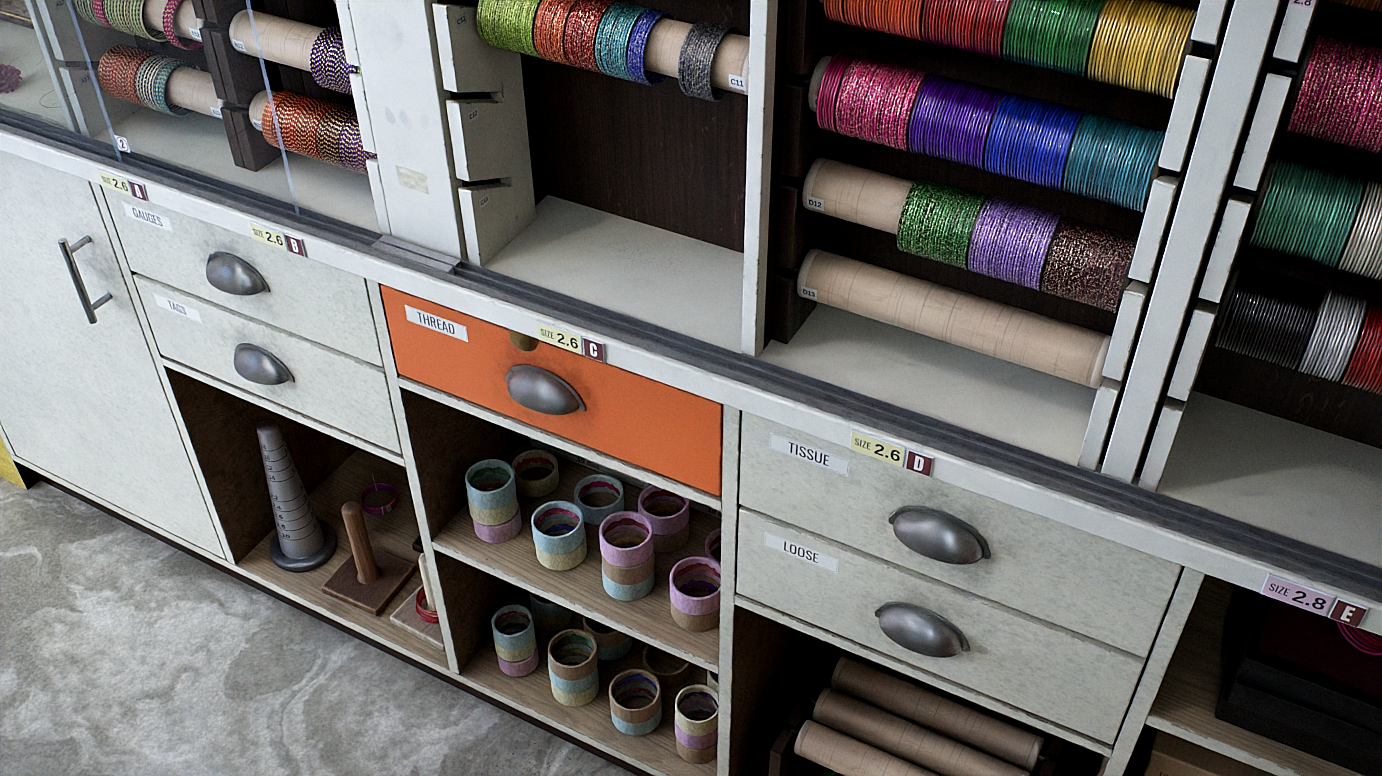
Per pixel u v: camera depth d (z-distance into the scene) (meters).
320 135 1.382
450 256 1.332
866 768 1.598
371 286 1.437
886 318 1.156
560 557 1.652
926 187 1.075
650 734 1.829
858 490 1.245
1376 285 1.024
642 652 1.939
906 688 1.682
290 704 1.990
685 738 1.761
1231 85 0.833
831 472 1.249
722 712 1.609
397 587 2.023
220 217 1.430
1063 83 1.055
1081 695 1.263
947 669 1.341
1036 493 1.080
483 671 1.914
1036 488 1.078
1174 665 1.277
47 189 1.664
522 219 1.369
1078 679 1.252
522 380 1.378
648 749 1.810
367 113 1.270
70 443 2.118
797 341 1.230
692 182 1.318
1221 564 1.027
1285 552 1.011
